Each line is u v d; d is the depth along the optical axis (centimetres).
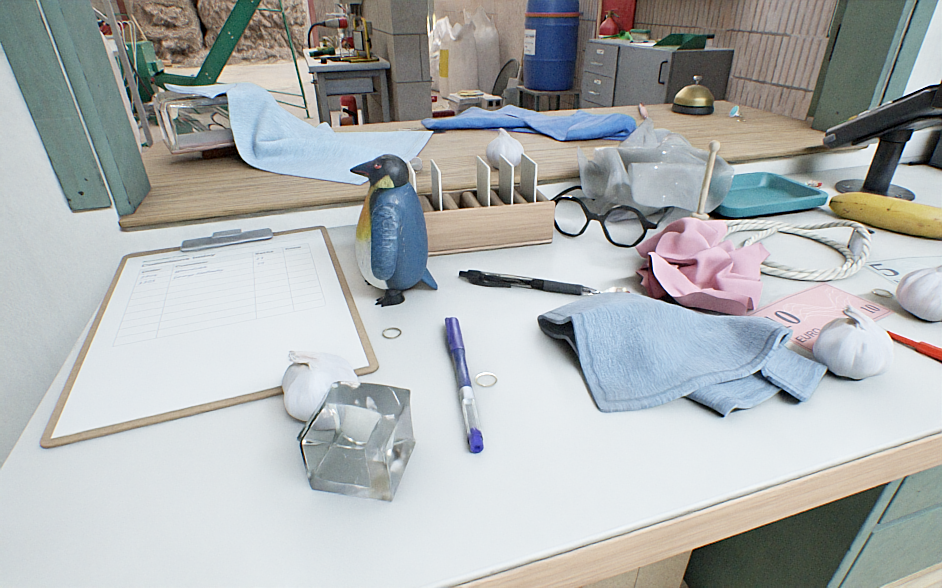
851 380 38.6
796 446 33.0
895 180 80.9
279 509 29.2
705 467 31.6
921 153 88.5
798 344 42.7
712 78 318.5
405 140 85.8
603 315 39.9
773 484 30.8
